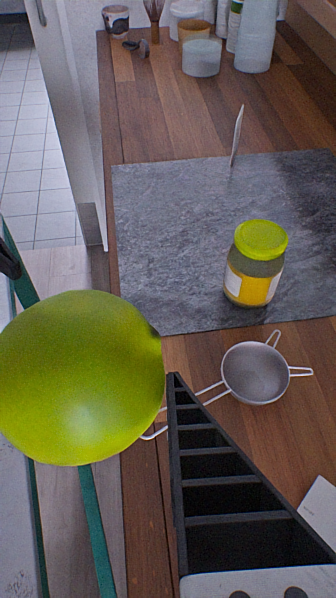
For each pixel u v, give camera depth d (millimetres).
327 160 710
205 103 849
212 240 583
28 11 1098
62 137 1402
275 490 94
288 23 1143
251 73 941
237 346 441
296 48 1034
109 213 625
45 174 2204
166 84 906
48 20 1121
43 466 1240
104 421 129
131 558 341
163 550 345
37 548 399
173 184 667
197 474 111
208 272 543
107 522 1144
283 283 531
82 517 1152
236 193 652
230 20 972
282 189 658
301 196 646
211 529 87
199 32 954
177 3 1037
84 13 1087
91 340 130
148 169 695
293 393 435
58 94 1285
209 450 109
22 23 3687
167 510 364
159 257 561
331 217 614
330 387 439
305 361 460
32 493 441
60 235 1896
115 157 722
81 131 1355
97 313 137
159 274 541
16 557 383
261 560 92
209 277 538
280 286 527
